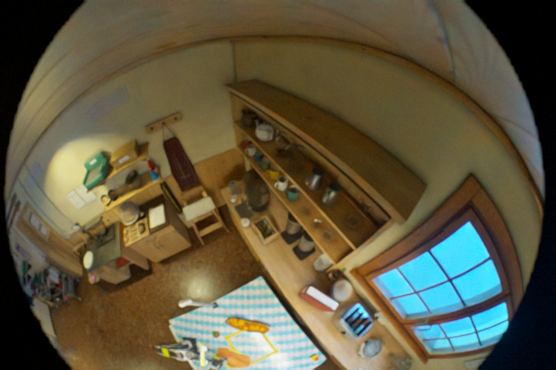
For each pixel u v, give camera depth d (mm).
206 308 1233
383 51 364
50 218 717
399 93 440
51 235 985
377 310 1054
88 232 1281
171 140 1557
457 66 69
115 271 1517
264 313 1249
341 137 646
